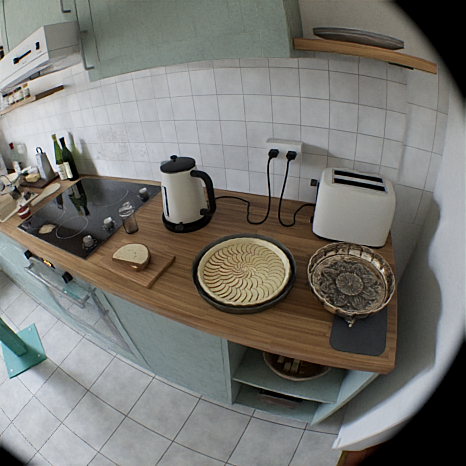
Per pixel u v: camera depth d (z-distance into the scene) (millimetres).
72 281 978
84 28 604
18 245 1177
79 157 1475
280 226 876
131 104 1092
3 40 773
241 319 609
